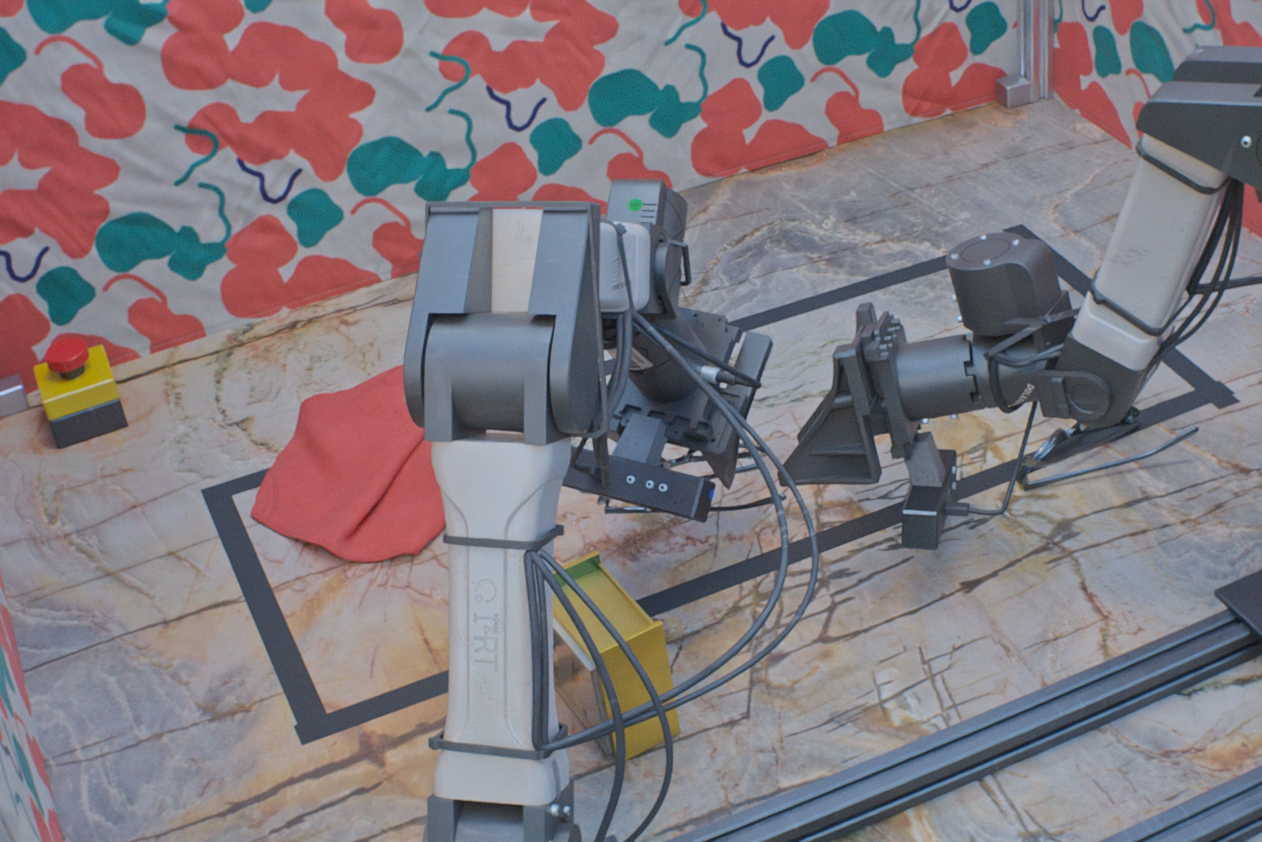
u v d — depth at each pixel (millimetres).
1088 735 1244
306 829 1250
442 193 1803
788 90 1899
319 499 1543
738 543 1448
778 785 1240
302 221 1758
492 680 982
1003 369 1301
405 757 1297
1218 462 1465
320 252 1783
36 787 1210
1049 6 1935
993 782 1220
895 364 1327
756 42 1853
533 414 959
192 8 1601
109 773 1310
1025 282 1257
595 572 1293
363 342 1741
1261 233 1727
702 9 1808
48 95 1588
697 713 1303
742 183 1911
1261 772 1158
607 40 1785
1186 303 1230
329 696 1355
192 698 1367
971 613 1356
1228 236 1191
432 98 1744
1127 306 1209
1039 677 1295
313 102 1697
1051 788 1210
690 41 1822
